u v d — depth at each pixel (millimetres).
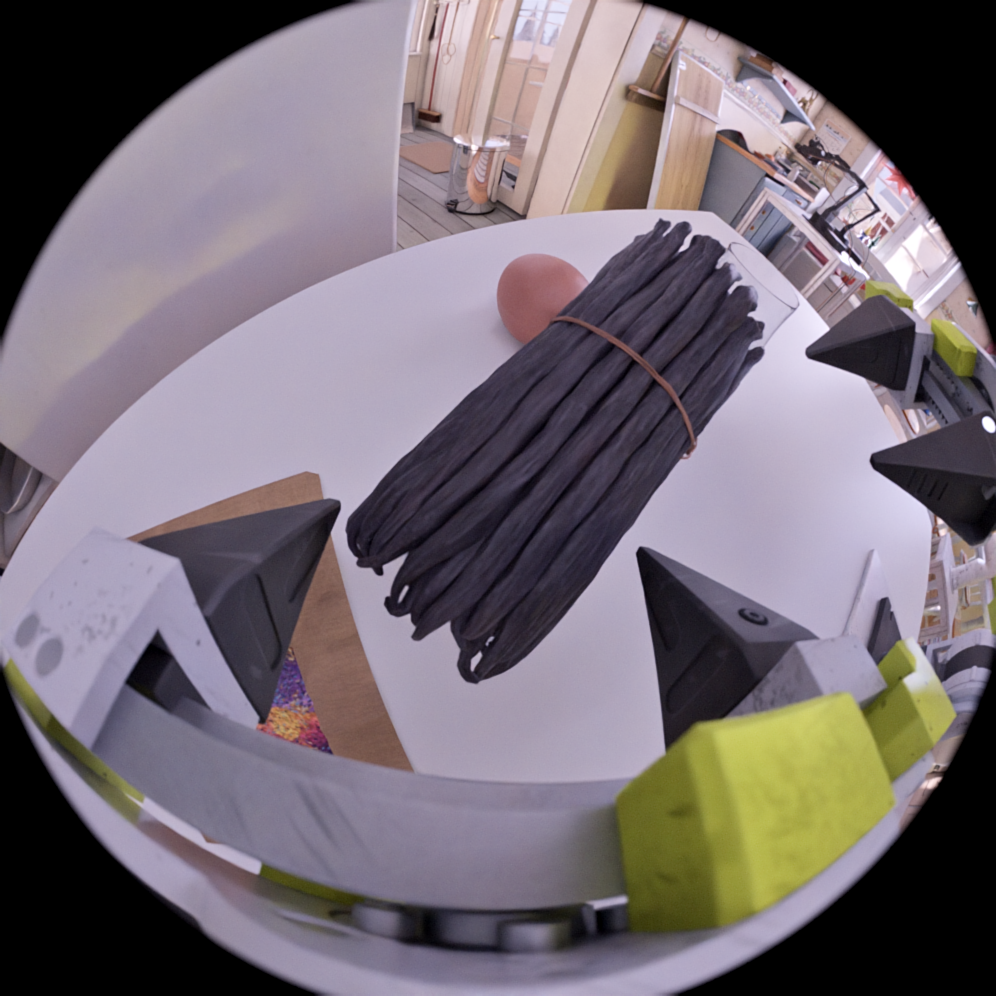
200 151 122
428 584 79
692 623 70
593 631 181
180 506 161
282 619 65
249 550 56
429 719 154
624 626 184
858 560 239
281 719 139
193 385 184
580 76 645
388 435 196
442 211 1396
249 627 52
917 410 1224
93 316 160
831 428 289
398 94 186
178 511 160
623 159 1055
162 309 235
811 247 1422
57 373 154
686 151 901
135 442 164
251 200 213
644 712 170
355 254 369
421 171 1558
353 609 165
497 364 223
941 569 608
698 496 219
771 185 924
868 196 588
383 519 88
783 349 312
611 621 184
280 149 180
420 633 79
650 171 1182
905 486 55
